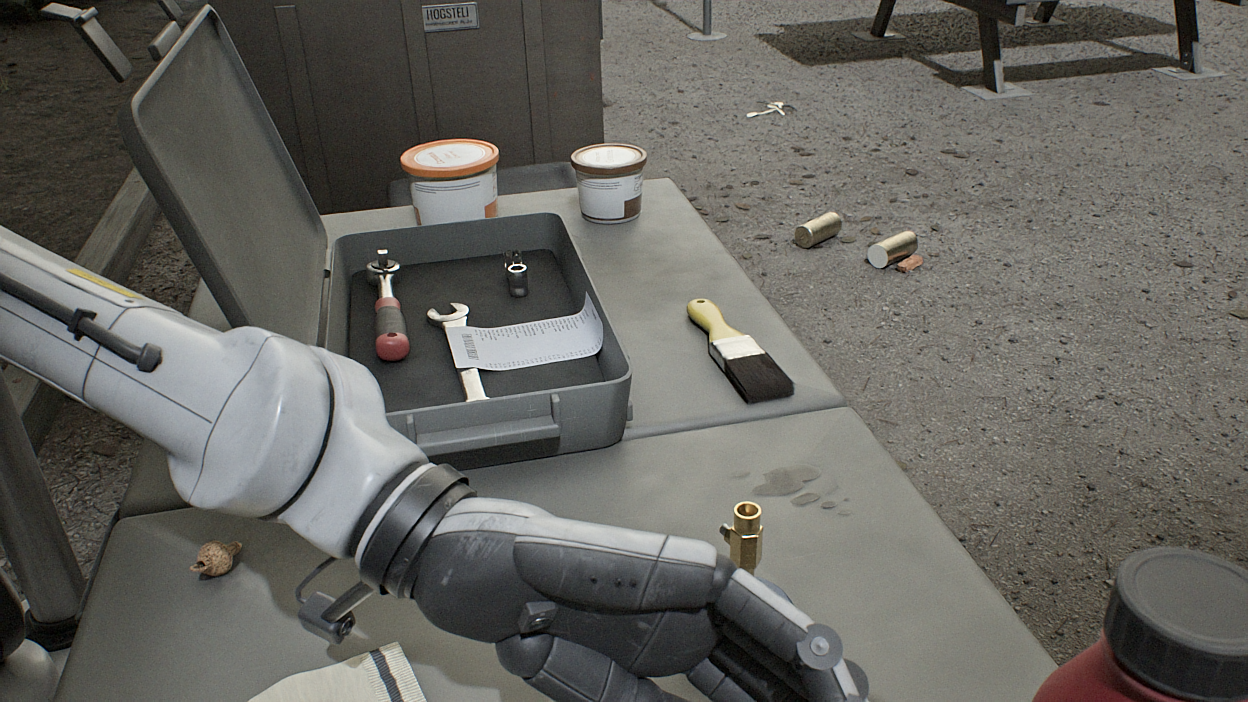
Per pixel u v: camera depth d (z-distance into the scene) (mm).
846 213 3207
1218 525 1829
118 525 742
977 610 635
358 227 1239
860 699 405
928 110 4167
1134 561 306
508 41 2055
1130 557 308
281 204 935
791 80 4660
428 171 1139
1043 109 4124
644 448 803
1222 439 2062
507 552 426
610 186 1191
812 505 733
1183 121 3921
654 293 1049
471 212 1176
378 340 871
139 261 3062
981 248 2934
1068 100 4224
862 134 3915
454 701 586
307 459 448
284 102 2016
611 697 476
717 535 707
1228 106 4073
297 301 860
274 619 649
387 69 2029
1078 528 1835
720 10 6164
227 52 934
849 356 2411
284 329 789
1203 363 2326
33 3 6252
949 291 2688
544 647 467
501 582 427
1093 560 1755
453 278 1027
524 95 2115
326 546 445
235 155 840
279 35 1954
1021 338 2459
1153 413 2154
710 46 5324
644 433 831
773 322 983
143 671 614
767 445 801
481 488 764
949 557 679
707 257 1124
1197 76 4468
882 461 777
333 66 2004
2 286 468
